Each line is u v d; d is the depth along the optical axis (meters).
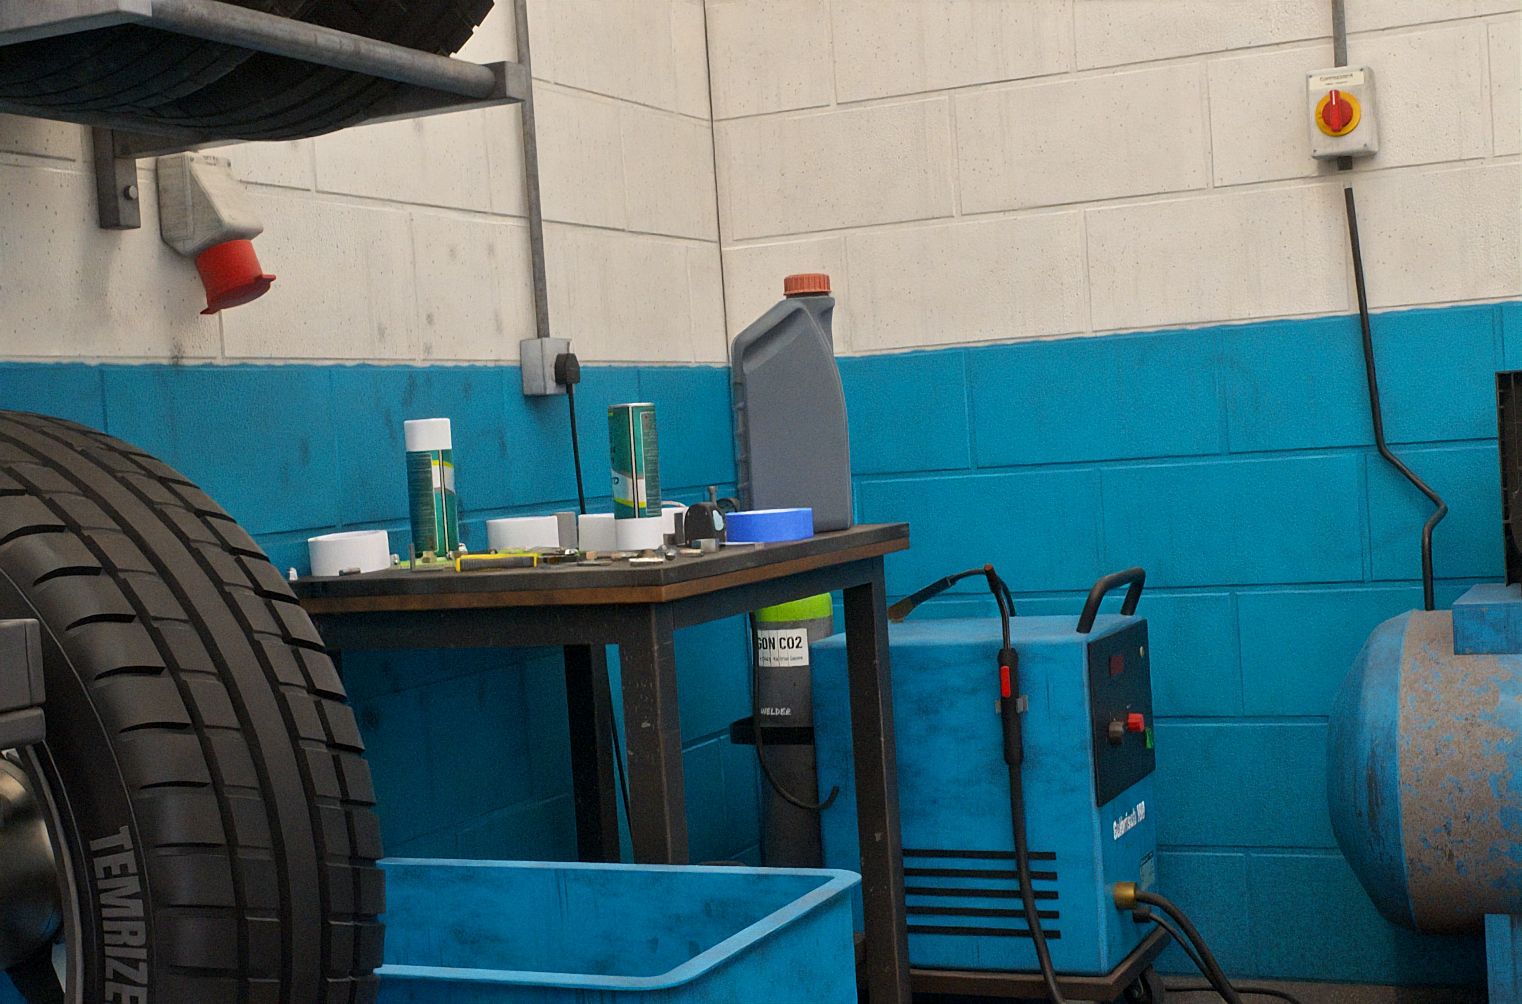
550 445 3.428
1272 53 3.585
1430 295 3.506
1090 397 3.756
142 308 2.562
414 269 3.100
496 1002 1.785
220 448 2.684
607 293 3.623
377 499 2.989
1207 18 3.626
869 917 3.130
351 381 2.943
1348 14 3.530
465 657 3.175
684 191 3.907
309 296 2.864
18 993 2.007
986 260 3.818
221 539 1.449
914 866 3.364
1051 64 3.745
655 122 3.813
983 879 3.317
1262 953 3.697
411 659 3.047
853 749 3.122
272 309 2.790
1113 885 3.290
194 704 1.319
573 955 2.223
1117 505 3.750
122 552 1.353
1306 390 3.600
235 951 1.304
